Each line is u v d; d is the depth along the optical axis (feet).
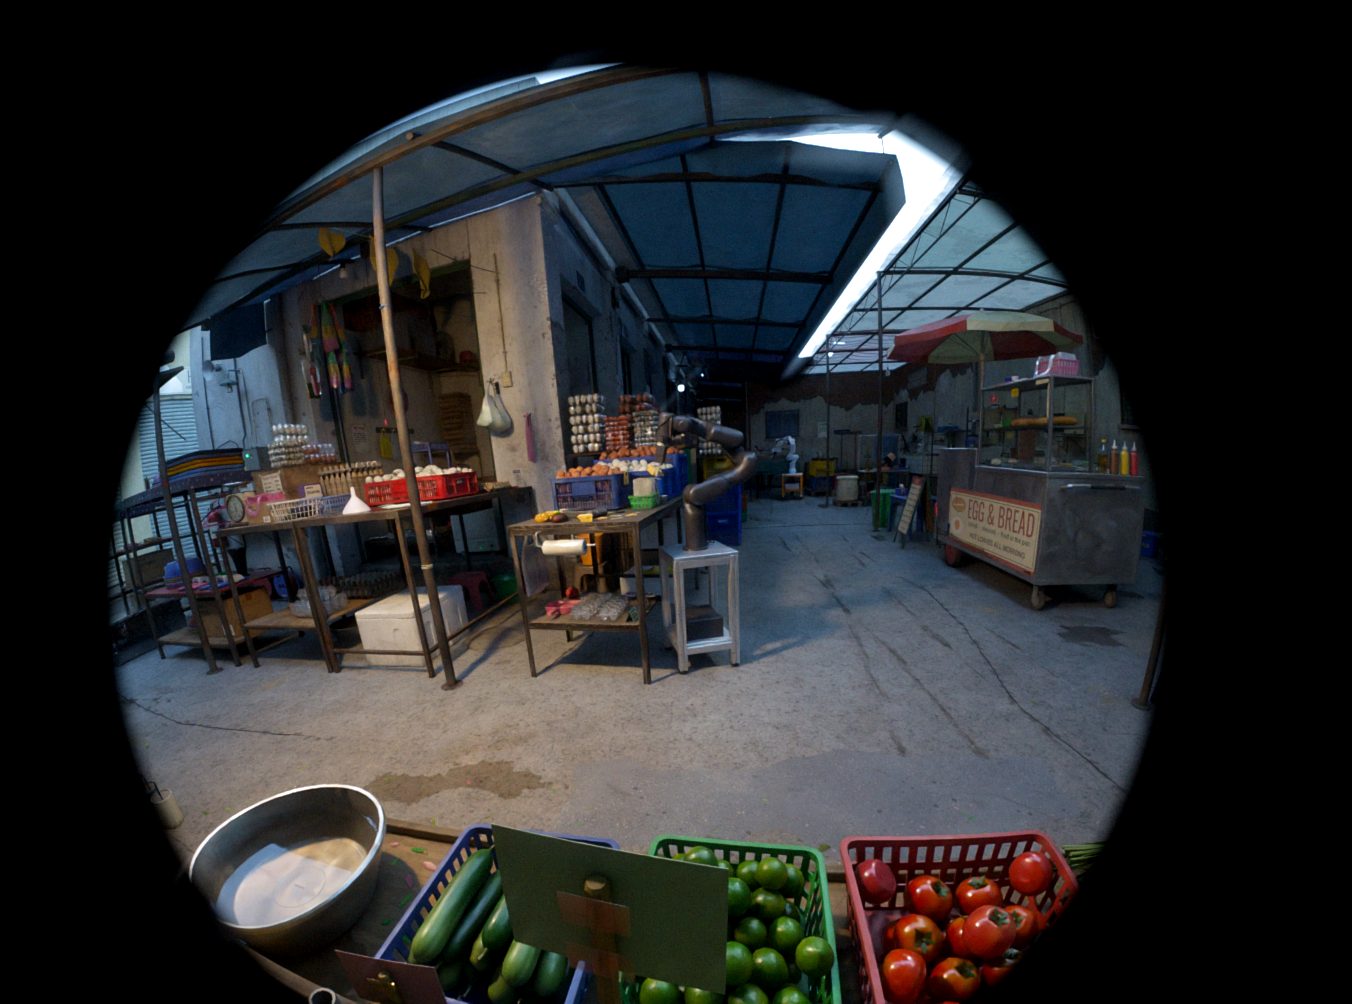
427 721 6.534
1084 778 4.085
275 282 9.676
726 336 25.067
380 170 5.364
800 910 1.988
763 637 8.600
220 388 13.374
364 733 6.285
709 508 17.149
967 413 23.283
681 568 6.882
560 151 7.044
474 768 5.404
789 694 6.525
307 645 10.059
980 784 4.334
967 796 4.208
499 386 11.693
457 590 9.649
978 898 1.610
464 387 18.891
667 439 6.944
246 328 11.745
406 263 11.152
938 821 3.969
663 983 1.419
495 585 12.193
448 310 18.045
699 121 7.146
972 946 1.350
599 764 5.329
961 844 1.809
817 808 4.353
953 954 1.485
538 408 11.674
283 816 2.431
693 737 5.710
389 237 10.138
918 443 32.405
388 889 2.242
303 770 5.448
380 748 5.901
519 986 1.582
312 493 8.863
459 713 6.708
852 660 7.378
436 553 14.201
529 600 12.250
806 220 11.317
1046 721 5.153
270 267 8.496
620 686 7.158
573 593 8.473
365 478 9.429
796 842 3.986
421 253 11.008
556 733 6.026
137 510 11.109
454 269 11.105
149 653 10.181
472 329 18.108
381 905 2.141
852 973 1.675
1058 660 6.568
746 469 6.977
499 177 8.319
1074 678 5.990
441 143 5.622
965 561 12.693
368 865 1.977
